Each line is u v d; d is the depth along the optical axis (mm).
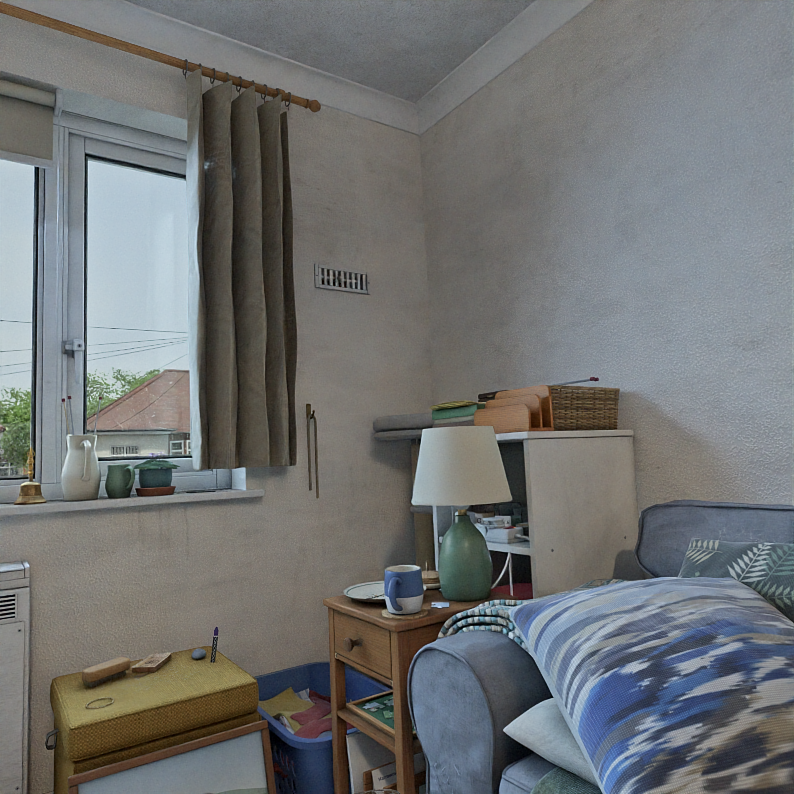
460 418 1747
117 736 1348
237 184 2068
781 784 666
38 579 1701
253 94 2033
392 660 1263
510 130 2191
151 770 1334
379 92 2444
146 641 1838
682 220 1646
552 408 1595
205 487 2122
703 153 1601
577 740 789
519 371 2134
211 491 1986
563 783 876
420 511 2088
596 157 1881
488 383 2263
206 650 1792
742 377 1509
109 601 1794
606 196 1848
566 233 1973
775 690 728
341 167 2405
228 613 1982
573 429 1640
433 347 2542
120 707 1392
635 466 1751
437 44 2184
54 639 1708
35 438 1869
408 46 2188
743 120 1518
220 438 1927
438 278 2522
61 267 1942
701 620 825
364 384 2361
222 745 1424
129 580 1830
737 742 686
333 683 1469
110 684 1542
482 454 1402
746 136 1511
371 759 1466
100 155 2061
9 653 1502
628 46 1794
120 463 1994
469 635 1155
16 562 1640
